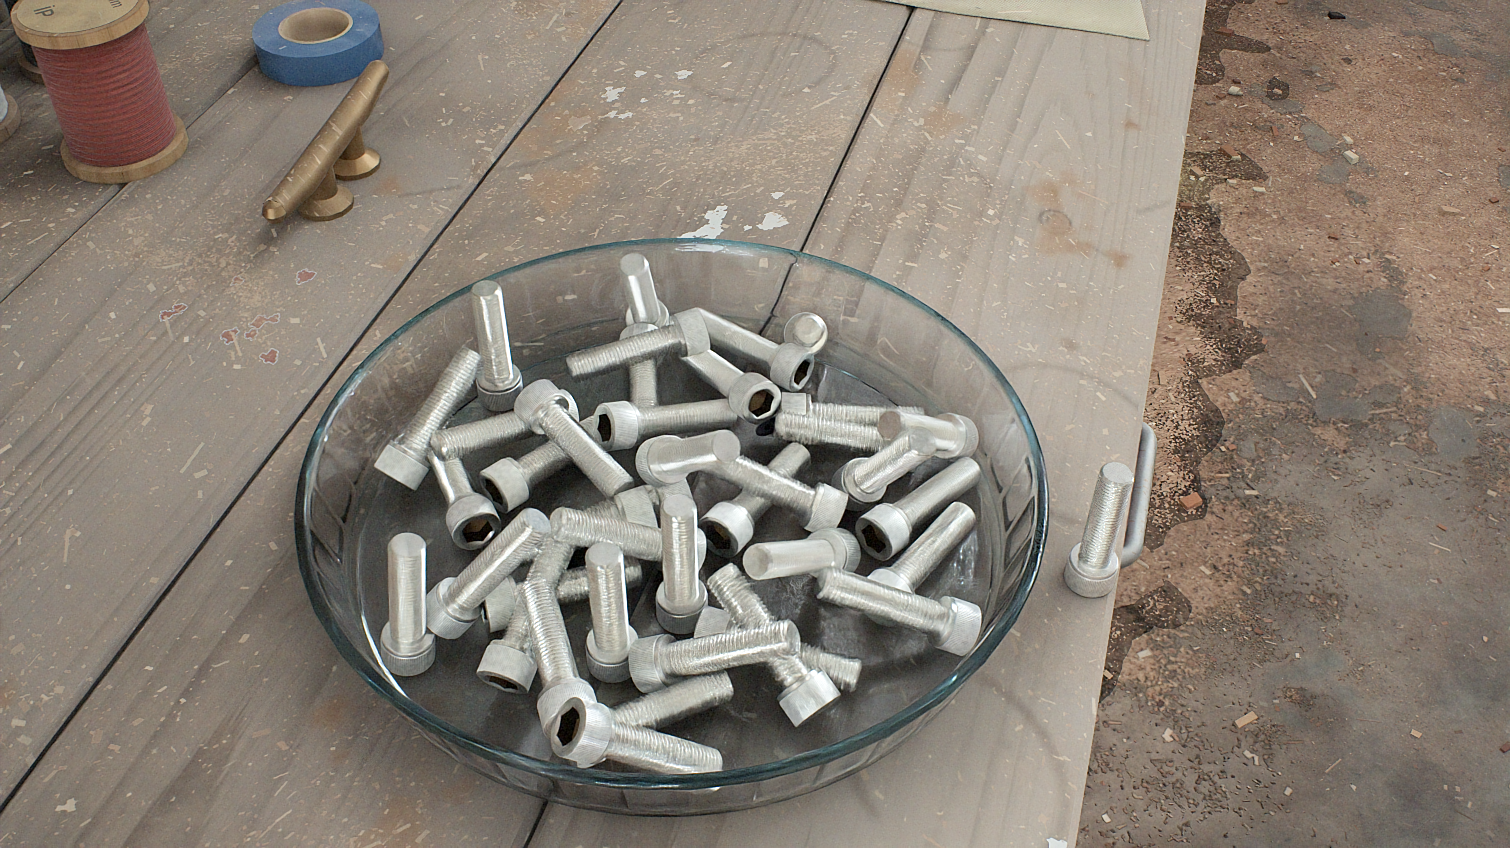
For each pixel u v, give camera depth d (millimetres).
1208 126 2378
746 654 483
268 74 814
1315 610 1642
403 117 787
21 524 569
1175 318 2007
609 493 545
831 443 578
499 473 558
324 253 698
